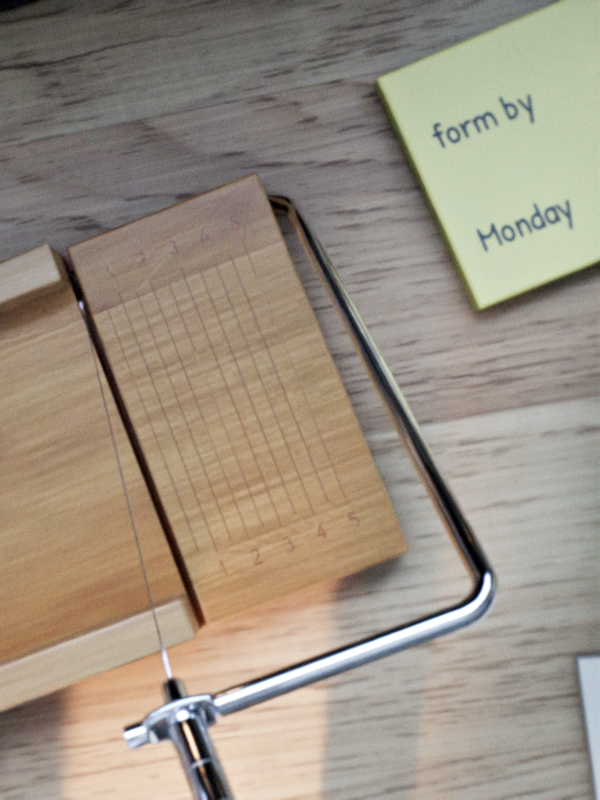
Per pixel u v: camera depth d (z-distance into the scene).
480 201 0.396
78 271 0.403
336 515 0.384
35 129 0.427
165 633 0.370
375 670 0.393
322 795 0.391
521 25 0.400
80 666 0.372
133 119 0.423
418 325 0.404
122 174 0.422
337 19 0.419
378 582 0.396
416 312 0.404
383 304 0.406
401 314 0.405
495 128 0.398
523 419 0.396
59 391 0.400
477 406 0.399
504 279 0.392
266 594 0.384
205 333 0.396
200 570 0.388
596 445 0.393
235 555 0.387
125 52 0.427
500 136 0.397
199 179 0.418
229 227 0.399
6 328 0.404
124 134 0.423
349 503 0.384
